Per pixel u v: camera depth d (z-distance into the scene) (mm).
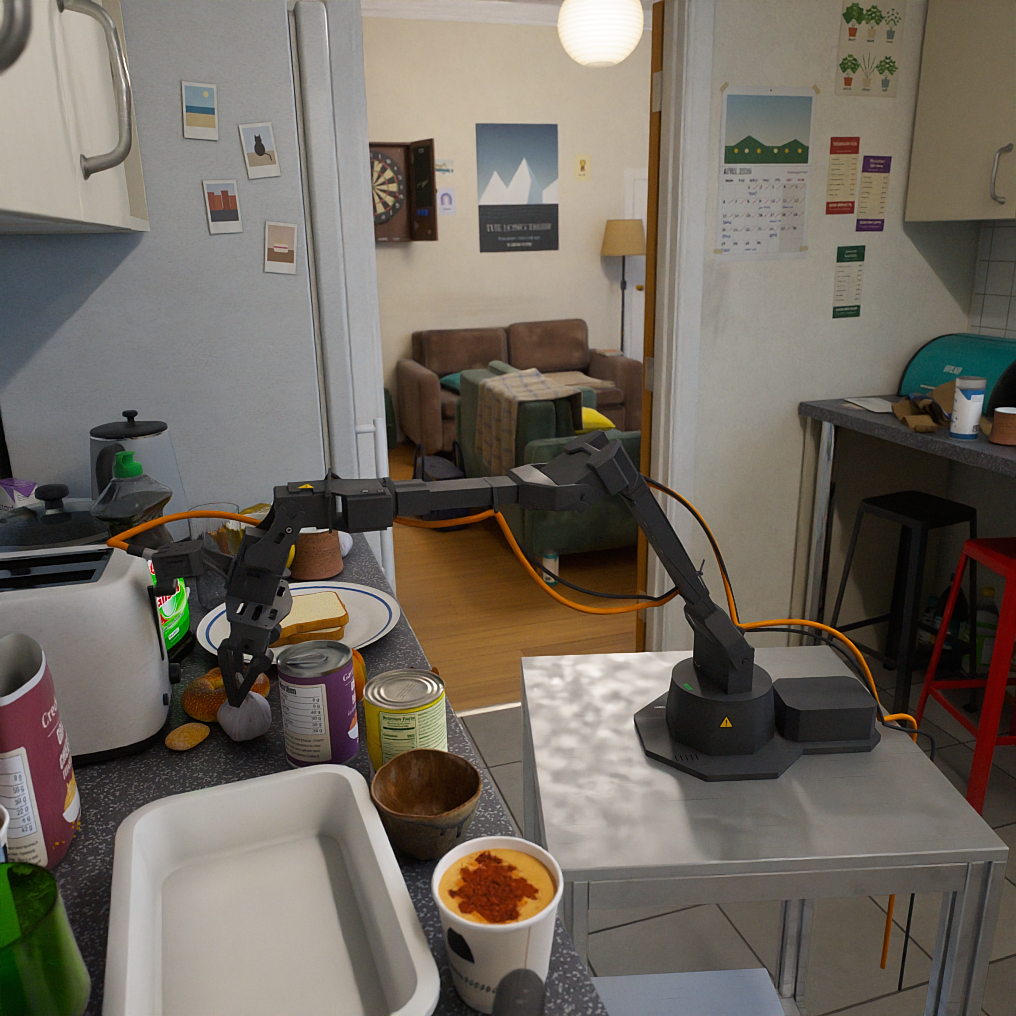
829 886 927
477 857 638
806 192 2550
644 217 6522
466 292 6276
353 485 901
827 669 1303
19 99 520
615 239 6199
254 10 1458
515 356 6224
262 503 1637
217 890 713
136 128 1429
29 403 1519
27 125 535
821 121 2505
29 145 535
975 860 924
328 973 631
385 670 1083
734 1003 1399
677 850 928
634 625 3347
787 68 2431
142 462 1405
